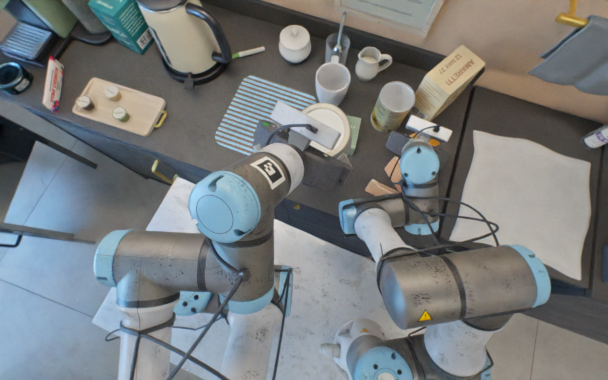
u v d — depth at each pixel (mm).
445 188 749
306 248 712
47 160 1701
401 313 320
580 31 535
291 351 650
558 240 714
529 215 730
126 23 754
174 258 301
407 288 320
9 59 834
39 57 796
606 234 723
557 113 813
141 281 299
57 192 1650
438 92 665
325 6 781
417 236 715
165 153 764
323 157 401
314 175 402
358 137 784
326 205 733
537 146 779
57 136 1742
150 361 308
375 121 769
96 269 300
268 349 428
